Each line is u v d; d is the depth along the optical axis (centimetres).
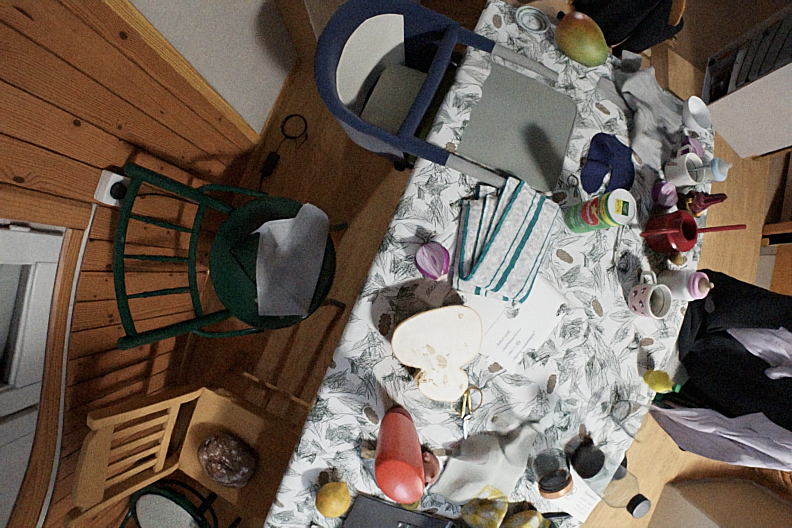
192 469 101.8
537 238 71.6
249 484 101.6
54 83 43.8
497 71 76.0
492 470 68.0
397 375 73.6
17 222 46.8
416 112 72.1
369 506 70.8
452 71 152.7
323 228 103.7
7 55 36.4
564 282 74.3
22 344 52.2
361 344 73.5
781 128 119.6
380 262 74.0
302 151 151.9
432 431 73.1
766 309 71.9
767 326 70.8
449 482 72.1
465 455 71.1
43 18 38.4
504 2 76.6
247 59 112.4
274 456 102.1
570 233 74.7
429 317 67.5
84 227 67.3
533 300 74.1
